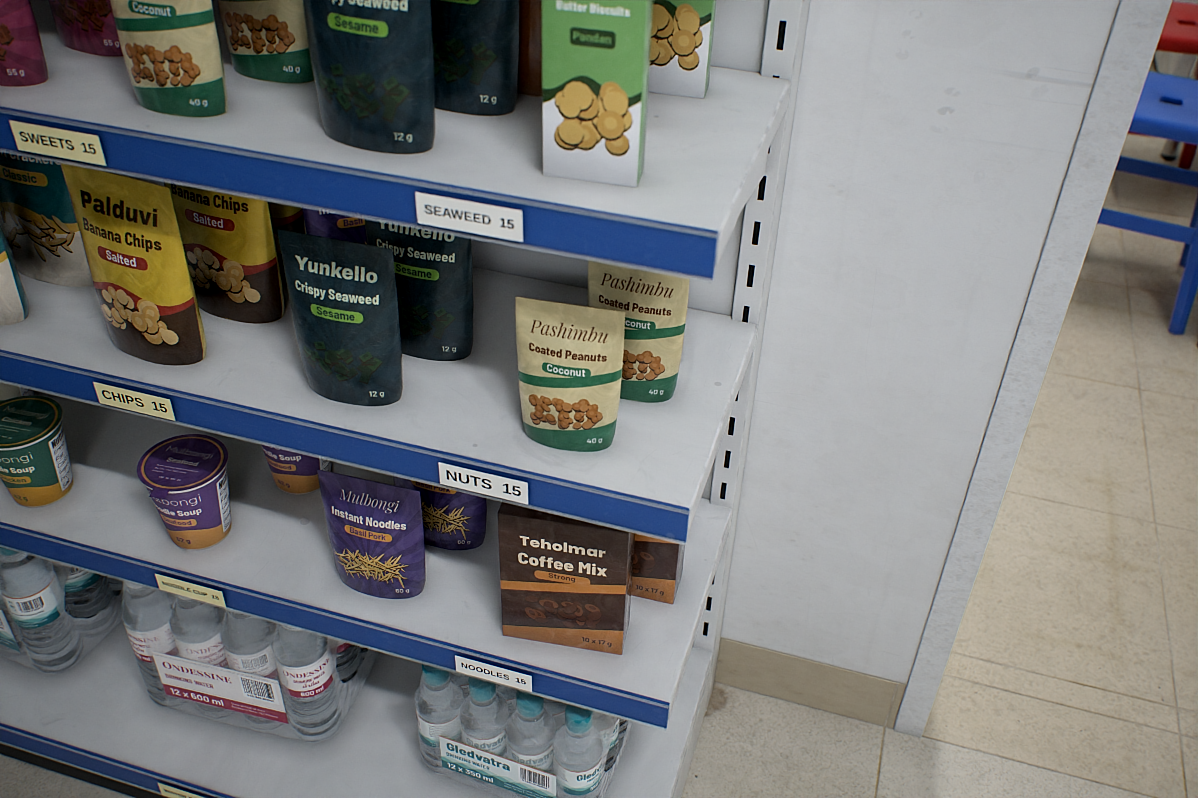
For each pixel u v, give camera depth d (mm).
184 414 1072
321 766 1358
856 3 1018
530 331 958
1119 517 1944
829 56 1054
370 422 1035
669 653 1170
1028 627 1743
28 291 1192
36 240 1174
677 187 842
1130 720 1610
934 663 1481
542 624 1158
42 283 1205
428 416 1044
